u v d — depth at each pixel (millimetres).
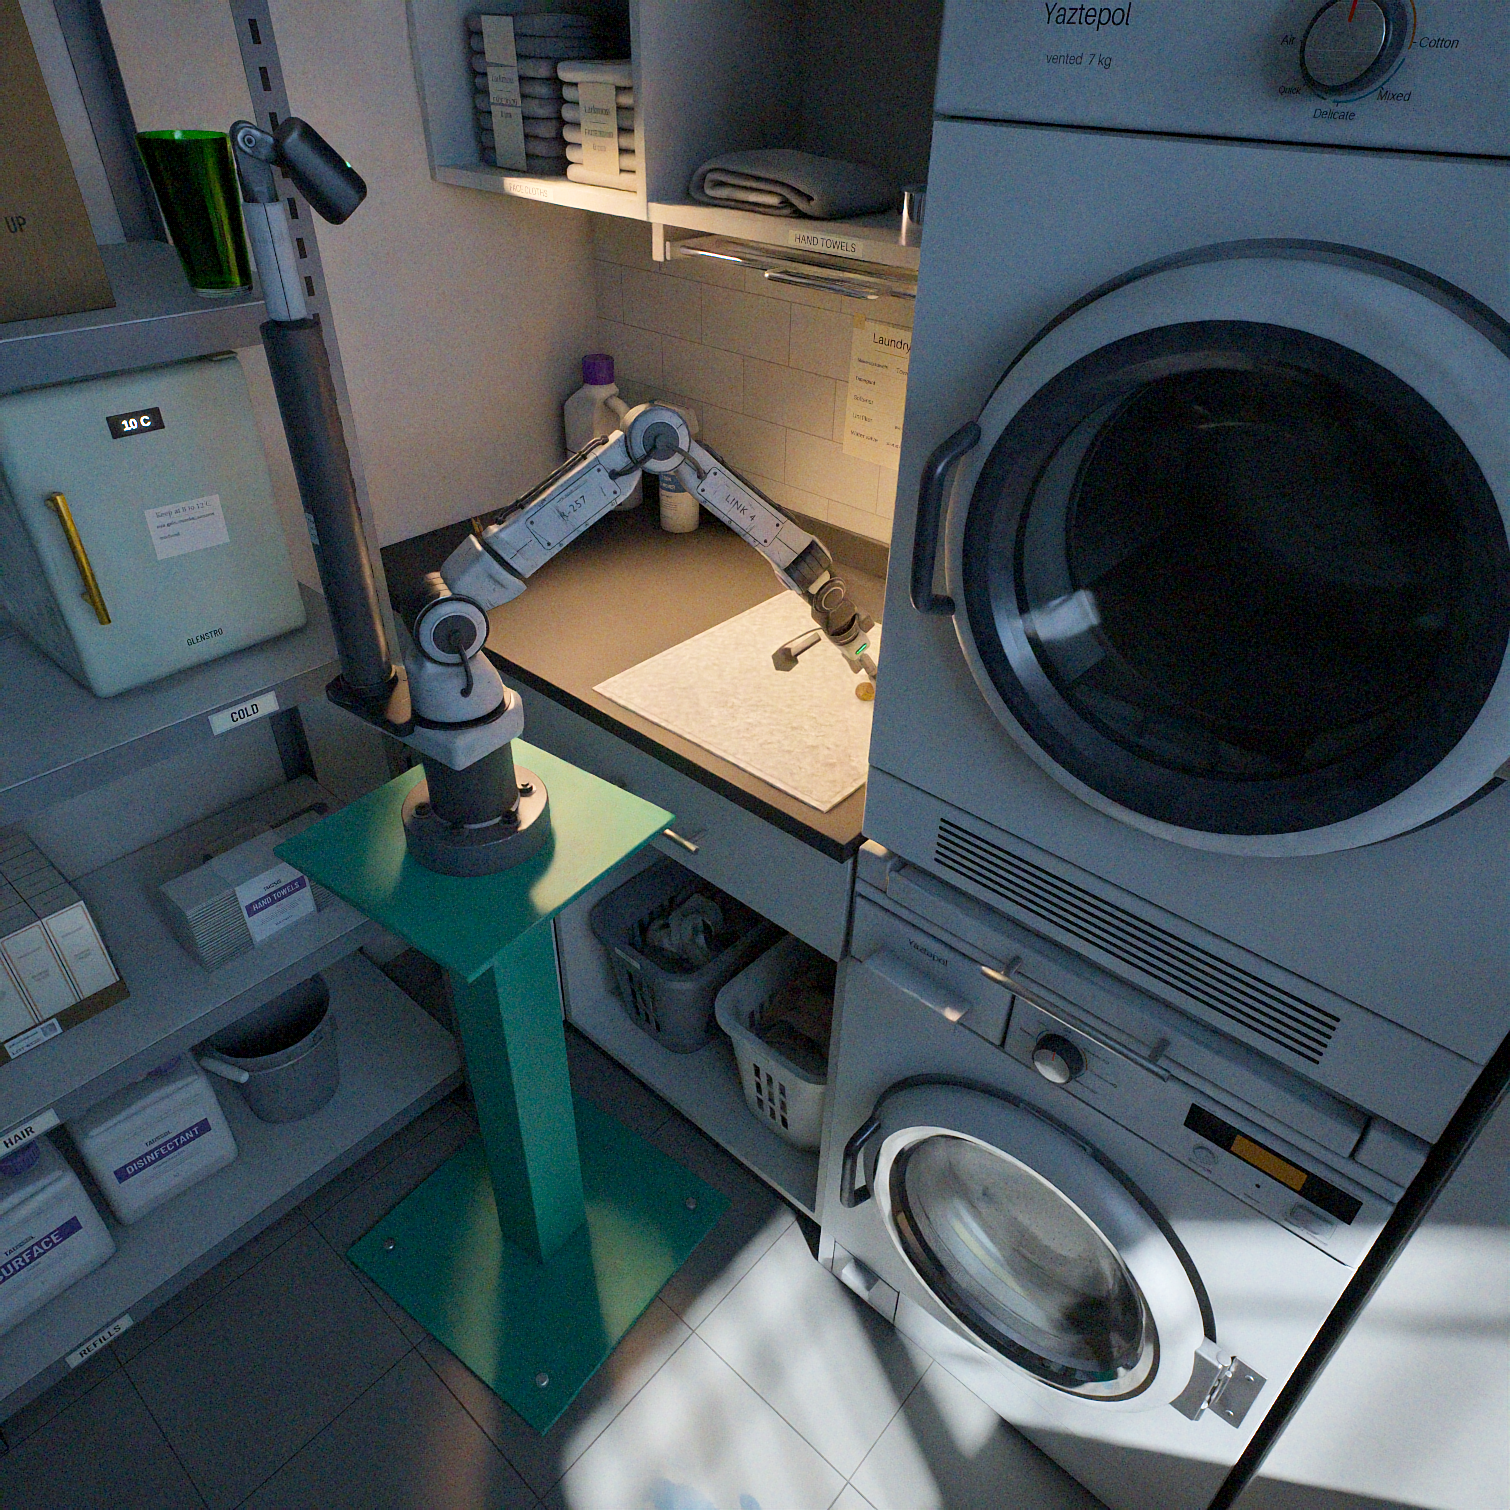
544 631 1616
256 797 1855
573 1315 1652
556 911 1180
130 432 1176
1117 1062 1087
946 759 1073
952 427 907
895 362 1614
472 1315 1649
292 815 1771
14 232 1022
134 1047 1411
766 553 1173
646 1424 1541
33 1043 1402
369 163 1588
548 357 1963
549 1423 1528
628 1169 1858
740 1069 1787
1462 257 633
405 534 1882
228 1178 1738
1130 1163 1142
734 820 1363
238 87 1425
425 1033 1986
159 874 1688
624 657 1557
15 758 1197
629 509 2013
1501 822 750
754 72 1443
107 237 1381
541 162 1564
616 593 1727
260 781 1861
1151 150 718
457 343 1812
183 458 1229
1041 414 802
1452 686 696
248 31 1042
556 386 2002
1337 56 612
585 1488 1475
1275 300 668
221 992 1491
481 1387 1578
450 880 1211
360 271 1640
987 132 785
